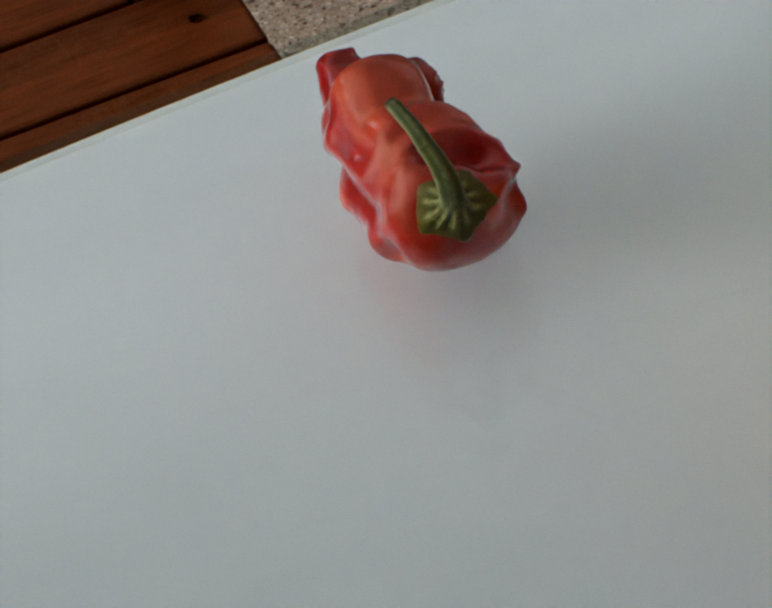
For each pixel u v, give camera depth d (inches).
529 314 13.02
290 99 14.86
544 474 12.13
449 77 14.73
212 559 12.11
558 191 13.74
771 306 12.72
